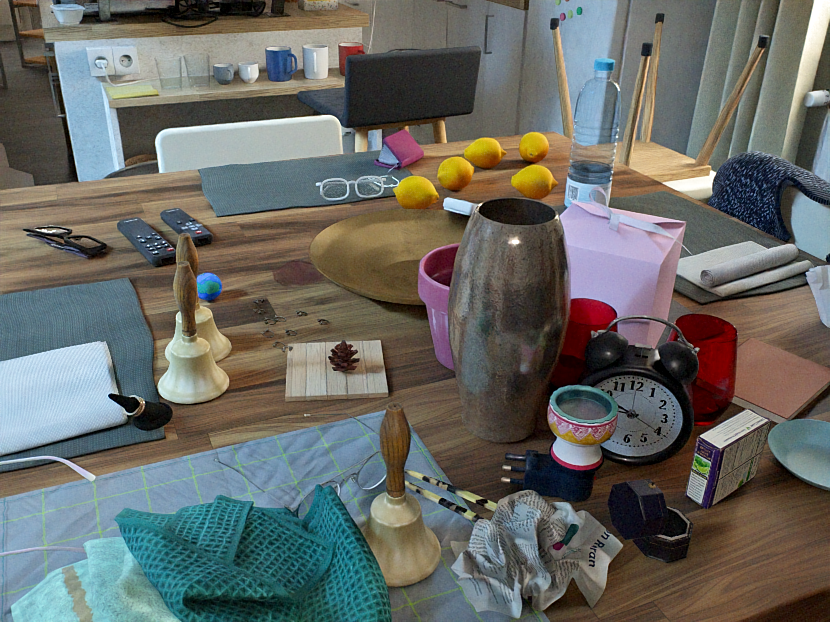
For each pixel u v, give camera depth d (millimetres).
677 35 2795
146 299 1146
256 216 1437
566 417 732
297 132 1872
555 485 783
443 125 2317
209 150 1806
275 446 852
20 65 6176
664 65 2830
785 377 967
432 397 941
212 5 2828
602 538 720
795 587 694
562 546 701
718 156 2858
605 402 763
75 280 1196
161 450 844
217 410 910
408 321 1103
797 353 1046
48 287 1174
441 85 2182
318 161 1717
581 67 2870
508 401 824
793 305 1167
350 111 2099
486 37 3434
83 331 1058
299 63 2688
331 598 638
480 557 670
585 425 726
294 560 659
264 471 816
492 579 683
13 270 1222
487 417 846
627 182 1641
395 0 4330
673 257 997
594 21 2757
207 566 600
